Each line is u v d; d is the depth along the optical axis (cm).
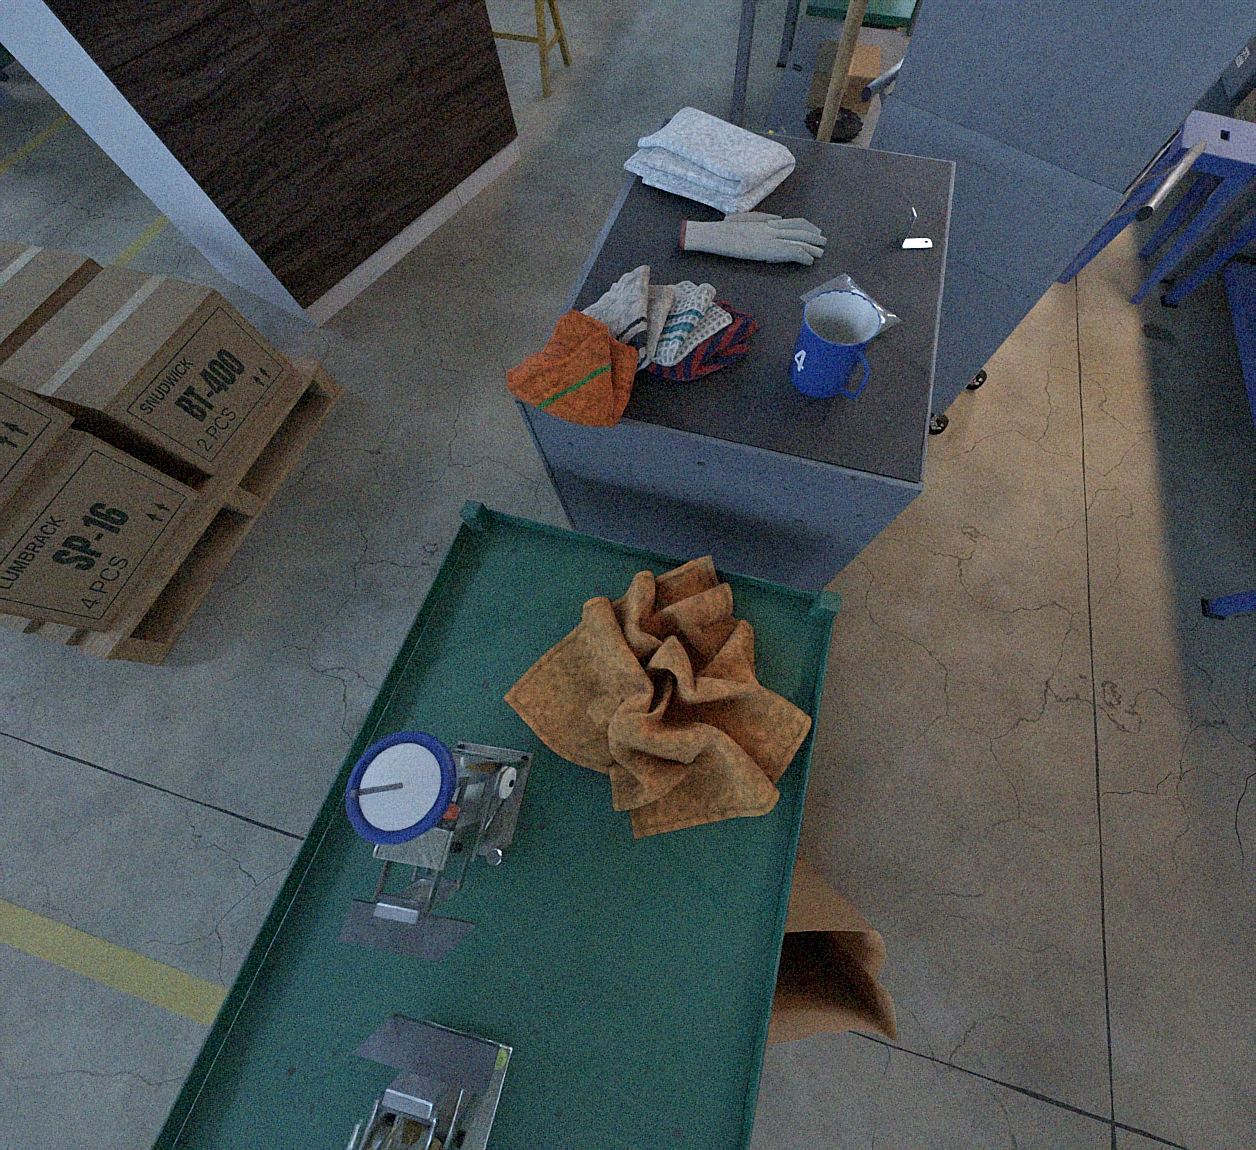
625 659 50.6
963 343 134.8
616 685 53.4
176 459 137.3
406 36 160.4
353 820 33.9
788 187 70.9
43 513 108.5
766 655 57.4
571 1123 42.1
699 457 57.5
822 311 53.5
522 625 59.0
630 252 65.9
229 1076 43.5
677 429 55.0
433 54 169.9
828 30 231.5
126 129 131.9
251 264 166.3
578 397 52.2
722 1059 43.7
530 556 62.4
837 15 241.2
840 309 53.1
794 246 63.2
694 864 49.4
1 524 103.4
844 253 65.5
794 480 56.5
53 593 113.3
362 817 34.3
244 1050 44.1
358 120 160.6
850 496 56.4
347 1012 45.1
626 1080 43.2
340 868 49.5
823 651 56.4
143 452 141.2
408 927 38.6
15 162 224.8
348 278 184.7
